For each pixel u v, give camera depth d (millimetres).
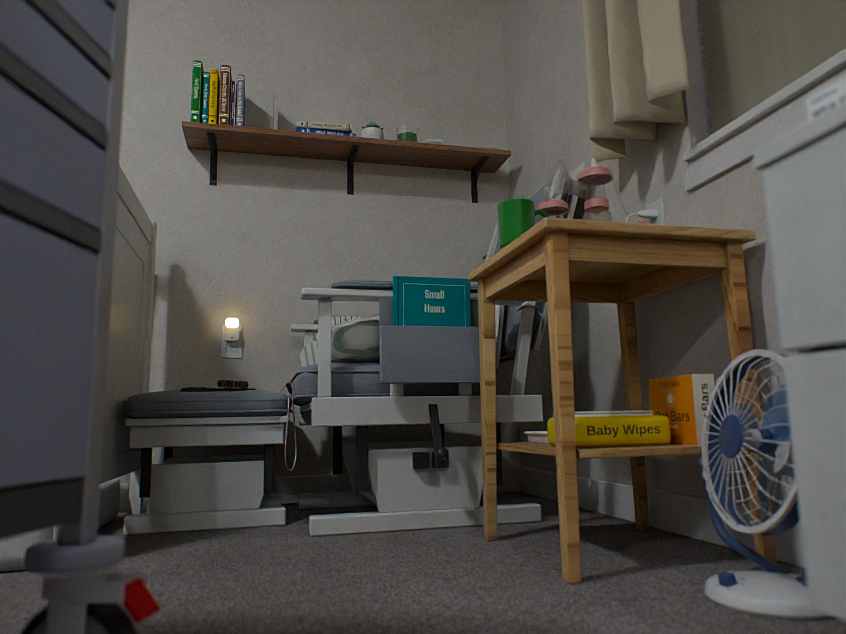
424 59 2565
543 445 1289
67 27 606
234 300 2233
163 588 1074
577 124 2010
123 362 1691
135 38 2294
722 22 1444
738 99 1396
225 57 2364
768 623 833
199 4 2372
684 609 900
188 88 2312
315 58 2451
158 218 2214
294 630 844
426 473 1627
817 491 539
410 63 2547
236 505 1690
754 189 1272
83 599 589
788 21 1256
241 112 2194
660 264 1201
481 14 2664
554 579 1081
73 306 606
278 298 2271
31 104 555
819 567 535
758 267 1257
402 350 1556
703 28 1501
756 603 866
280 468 2181
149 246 2029
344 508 2012
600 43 1590
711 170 1380
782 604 851
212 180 2275
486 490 1440
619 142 1650
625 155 1656
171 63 2311
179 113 2289
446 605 943
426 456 1610
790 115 1174
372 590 1034
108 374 1532
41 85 566
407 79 2533
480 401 1645
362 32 2517
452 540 1446
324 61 2458
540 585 1044
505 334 1842
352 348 1662
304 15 2468
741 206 1306
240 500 1694
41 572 577
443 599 975
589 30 1591
